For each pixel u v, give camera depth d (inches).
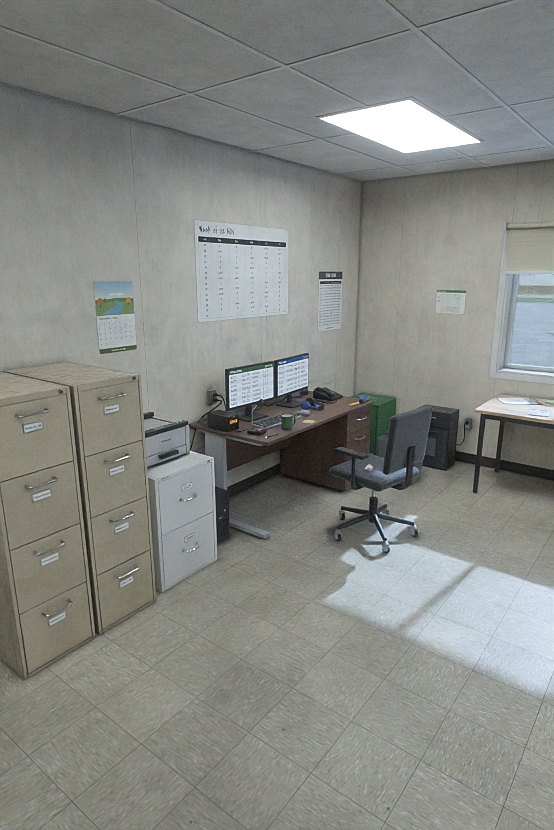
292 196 177.07
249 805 74.02
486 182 182.90
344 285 212.02
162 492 118.46
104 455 102.72
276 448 180.97
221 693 93.78
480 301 192.31
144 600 117.24
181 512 124.24
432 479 191.14
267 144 149.83
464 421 203.61
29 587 94.58
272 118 124.75
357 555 139.65
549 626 111.48
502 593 122.99
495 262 186.50
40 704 91.43
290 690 94.44
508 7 72.82
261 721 87.91
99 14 74.65
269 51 87.14
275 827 71.08
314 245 191.46
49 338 117.72
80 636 105.10
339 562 136.28
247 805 74.02
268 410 170.14
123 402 104.26
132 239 130.58
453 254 194.63
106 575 107.78
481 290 191.31
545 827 71.03
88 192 119.48
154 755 81.72
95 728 86.59
